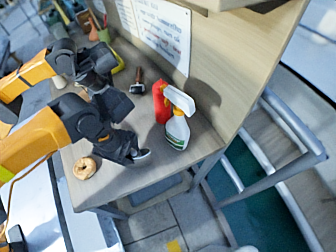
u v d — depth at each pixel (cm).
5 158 22.8
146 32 58.7
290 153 98.5
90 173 56.9
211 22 26.5
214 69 35.0
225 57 28.9
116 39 92.6
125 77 73.6
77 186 58.7
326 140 63.2
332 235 59.5
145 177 51.2
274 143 108.6
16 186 65.8
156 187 112.6
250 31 19.0
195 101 53.6
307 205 77.7
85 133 27.6
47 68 33.9
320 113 61.7
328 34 54.8
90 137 29.1
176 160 49.6
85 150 63.9
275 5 12.3
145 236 116.6
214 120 46.8
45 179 61.5
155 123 57.8
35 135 23.8
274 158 104.5
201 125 50.9
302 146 85.8
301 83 67.0
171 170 49.0
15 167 25.0
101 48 32.3
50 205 56.0
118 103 30.8
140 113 62.0
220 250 67.5
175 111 37.3
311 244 68.4
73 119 24.8
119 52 84.6
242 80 27.5
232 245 85.8
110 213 79.8
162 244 109.5
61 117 24.4
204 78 41.5
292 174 30.5
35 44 386.0
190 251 99.7
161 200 109.5
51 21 115.0
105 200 52.9
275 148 106.7
